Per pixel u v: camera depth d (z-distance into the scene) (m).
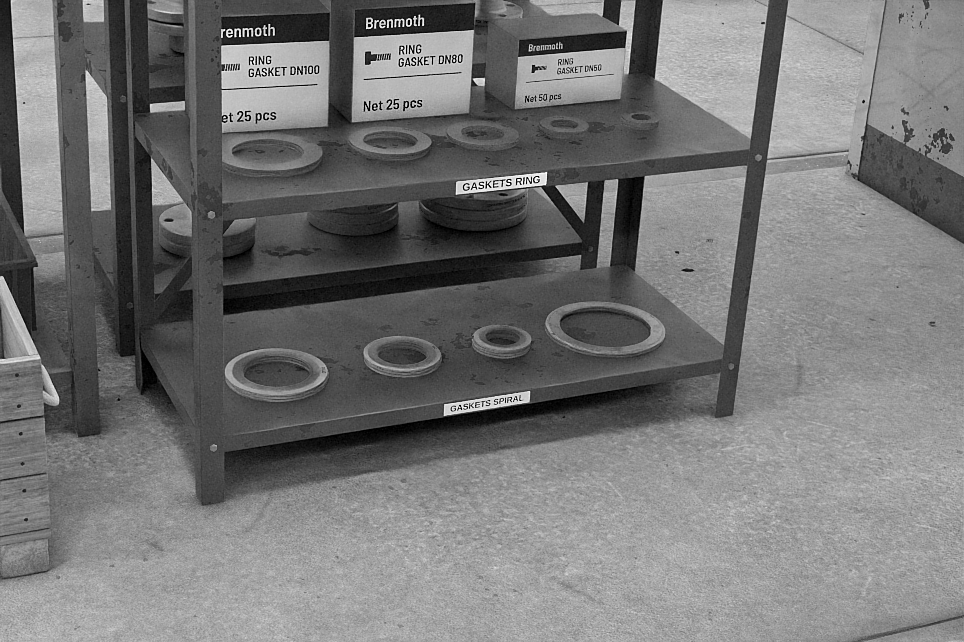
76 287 2.889
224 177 2.723
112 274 3.334
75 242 2.855
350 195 2.710
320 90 2.929
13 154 3.436
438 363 3.057
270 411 2.881
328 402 2.921
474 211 3.608
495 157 2.876
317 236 3.560
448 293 3.345
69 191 2.814
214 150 2.583
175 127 2.917
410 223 3.651
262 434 2.826
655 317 3.281
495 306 3.304
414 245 3.547
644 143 2.982
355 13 2.906
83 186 2.821
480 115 3.065
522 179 2.825
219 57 2.526
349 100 2.979
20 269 2.974
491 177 2.801
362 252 3.499
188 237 3.405
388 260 3.471
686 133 3.042
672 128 3.062
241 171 2.736
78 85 2.748
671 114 3.132
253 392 2.912
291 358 3.036
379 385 2.987
